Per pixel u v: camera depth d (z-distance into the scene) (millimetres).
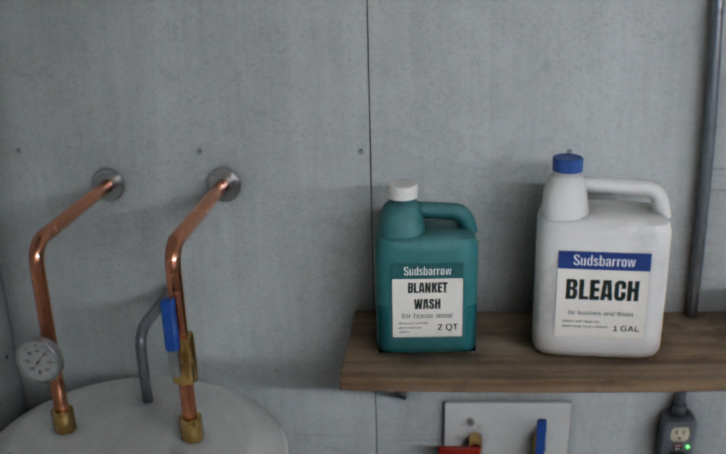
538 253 1270
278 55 1361
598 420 1520
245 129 1403
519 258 1436
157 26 1361
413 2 1319
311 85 1372
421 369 1278
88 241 1489
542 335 1296
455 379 1247
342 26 1339
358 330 1407
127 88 1397
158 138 1420
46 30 1376
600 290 1251
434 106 1367
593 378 1234
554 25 1312
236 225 1457
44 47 1385
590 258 1238
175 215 1460
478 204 1412
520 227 1419
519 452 1538
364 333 1396
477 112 1365
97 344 1553
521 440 1530
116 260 1496
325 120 1388
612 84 1333
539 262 1270
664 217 1238
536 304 1293
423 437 1558
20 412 1585
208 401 1356
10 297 1538
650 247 1220
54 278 1518
